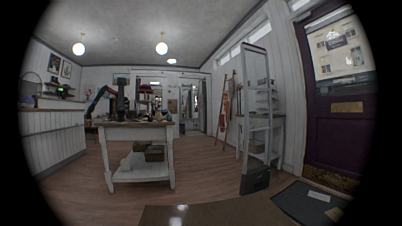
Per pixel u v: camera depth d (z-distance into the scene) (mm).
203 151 2351
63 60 2503
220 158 1962
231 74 2688
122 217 644
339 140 723
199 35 2711
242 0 1569
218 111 3382
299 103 1170
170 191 1075
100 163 1486
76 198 672
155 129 1089
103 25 1877
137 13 1781
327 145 835
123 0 1410
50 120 977
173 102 3453
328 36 761
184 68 4920
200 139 3353
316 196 690
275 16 1361
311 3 812
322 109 913
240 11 1840
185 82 4913
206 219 363
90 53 2868
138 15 1839
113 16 1710
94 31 1974
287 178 1113
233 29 2406
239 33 2277
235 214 377
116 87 4046
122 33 2302
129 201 845
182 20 2137
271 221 306
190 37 2792
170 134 1113
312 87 1017
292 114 1278
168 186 1163
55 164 951
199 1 1648
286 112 1367
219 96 3314
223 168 1590
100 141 900
